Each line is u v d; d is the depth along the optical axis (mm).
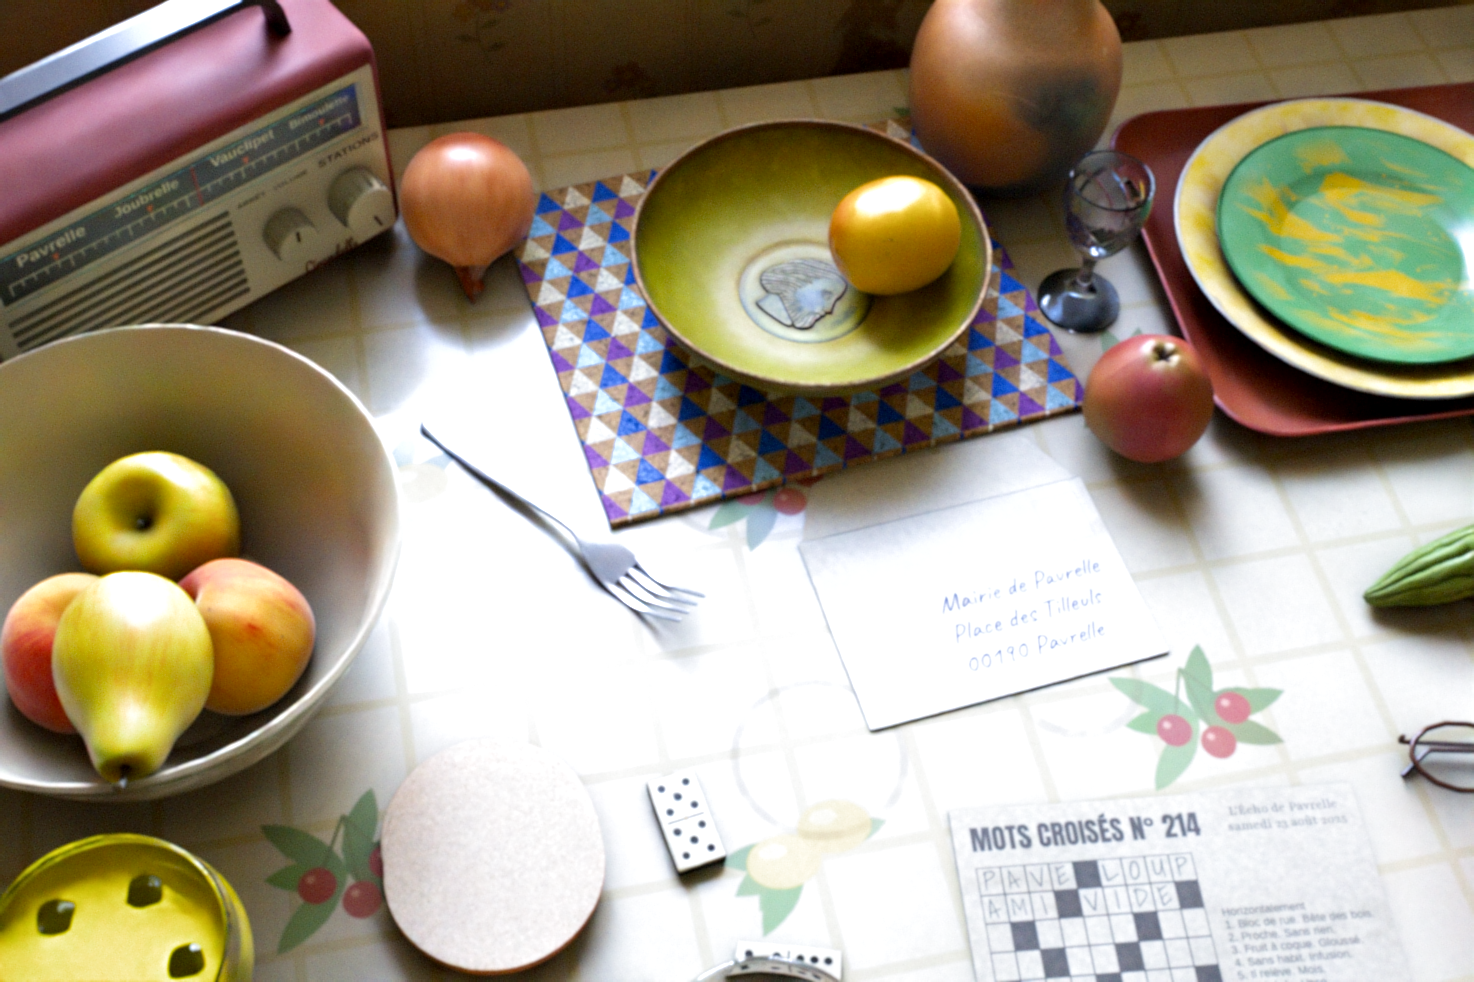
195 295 964
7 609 859
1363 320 1020
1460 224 1063
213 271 963
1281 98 1154
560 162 1095
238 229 955
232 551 862
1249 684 902
